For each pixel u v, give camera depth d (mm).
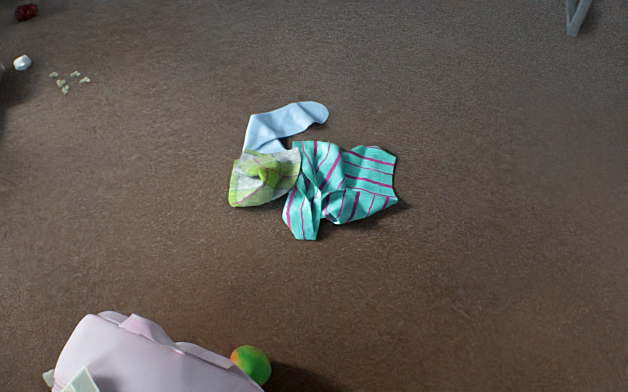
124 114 1237
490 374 956
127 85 1281
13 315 999
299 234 1082
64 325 993
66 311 1007
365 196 1111
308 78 1287
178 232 1094
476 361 968
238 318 1009
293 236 1091
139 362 599
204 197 1132
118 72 1303
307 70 1300
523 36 1375
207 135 1207
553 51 1351
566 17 1424
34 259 1059
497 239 1089
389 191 1137
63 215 1110
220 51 1333
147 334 570
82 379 584
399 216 1113
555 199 1135
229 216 1111
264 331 998
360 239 1088
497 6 1432
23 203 1123
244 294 1032
